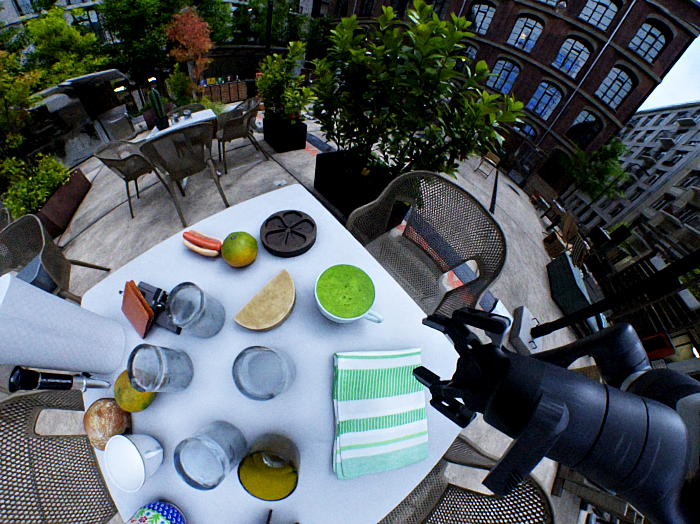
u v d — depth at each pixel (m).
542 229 3.369
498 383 0.090
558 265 1.822
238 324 0.273
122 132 1.920
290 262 0.367
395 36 0.522
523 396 0.067
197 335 0.238
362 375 0.256
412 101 0.562
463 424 0.116
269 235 0.375
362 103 0.971
